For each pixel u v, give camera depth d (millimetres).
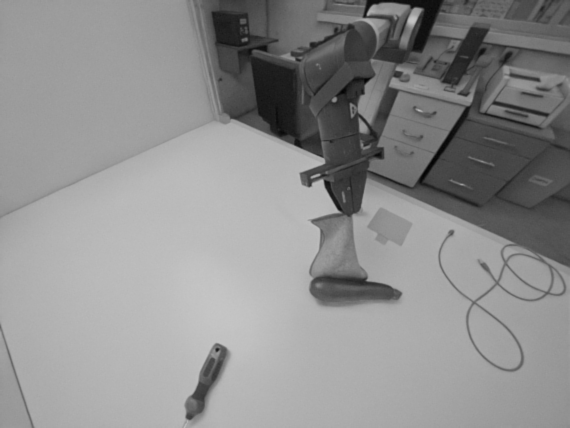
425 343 399
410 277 488
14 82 495
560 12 1251
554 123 1499
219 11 1770
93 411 327
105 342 391
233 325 415
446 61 1648
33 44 490
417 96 1344
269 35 2377
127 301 441
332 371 369
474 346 394
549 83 1147
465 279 487
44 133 577
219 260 509
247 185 692
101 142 693
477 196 1590
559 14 1258
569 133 1423
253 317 425
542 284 481
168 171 735
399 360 381
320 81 269
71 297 444
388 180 1847
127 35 615
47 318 415
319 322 421
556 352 390
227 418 326
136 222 582
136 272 485
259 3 2117
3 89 487
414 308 442
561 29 1285
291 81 1155
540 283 482
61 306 431
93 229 563
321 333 408
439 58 1662
